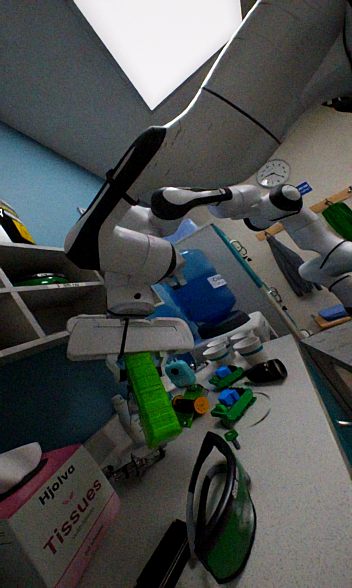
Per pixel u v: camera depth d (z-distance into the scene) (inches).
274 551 7.61
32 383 18.58
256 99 7.74
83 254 12.46
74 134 47.63
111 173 11.07
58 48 33.49
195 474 10.76
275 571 7.10
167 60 40.49
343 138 72.27
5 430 15.53
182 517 10.31
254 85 7.52
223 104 8.07
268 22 6.76
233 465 9.76
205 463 13.03
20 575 8.97
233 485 8.84
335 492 8.58
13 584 9.16
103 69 38.51
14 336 15.55
